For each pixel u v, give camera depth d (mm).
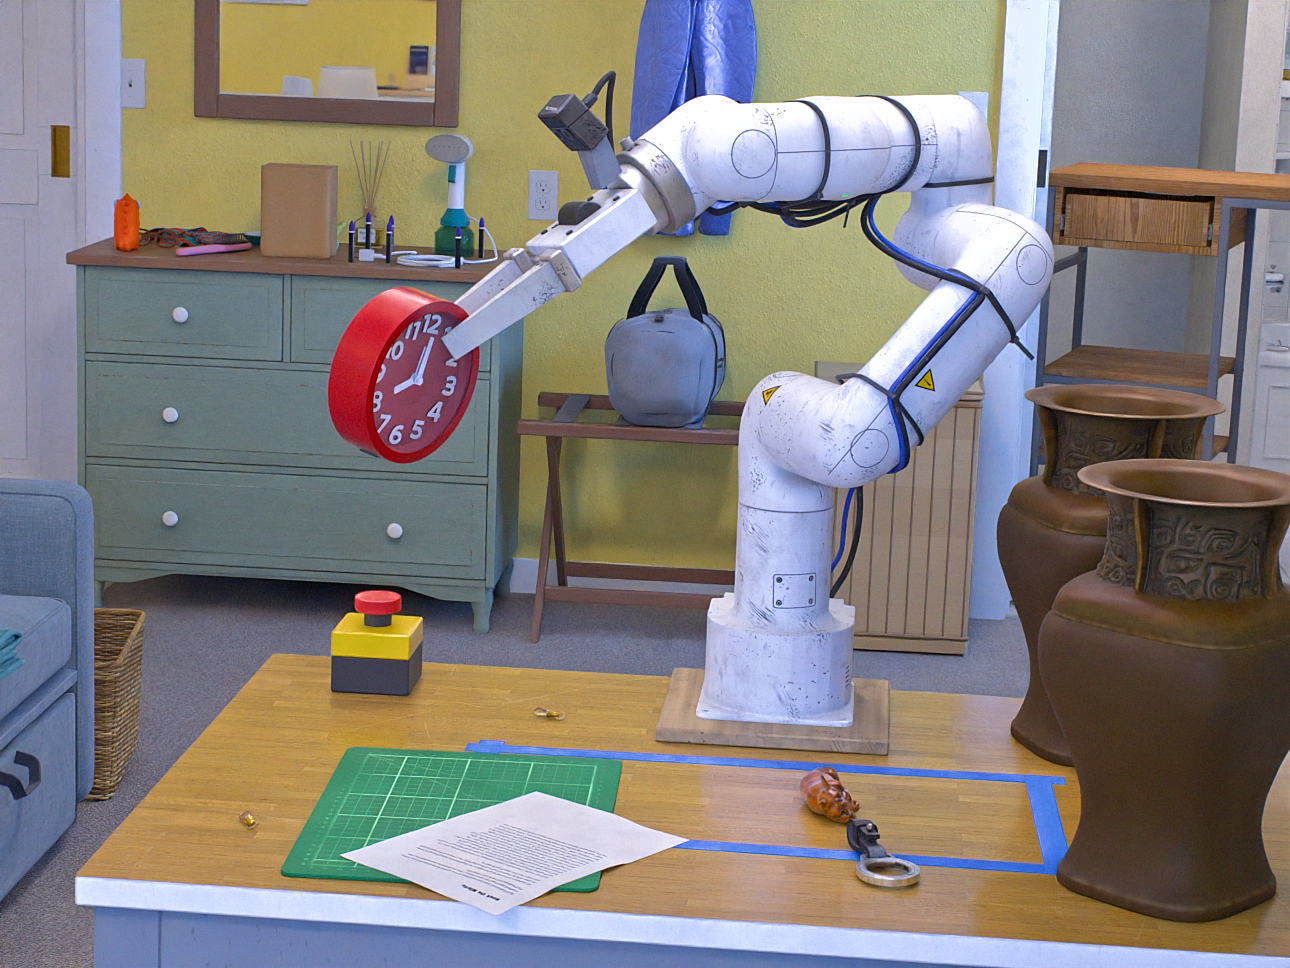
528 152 6164
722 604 2273
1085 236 6920
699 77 6015
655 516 6304
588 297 6217
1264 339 8763
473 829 1927
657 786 2054
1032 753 2175
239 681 5509
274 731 2161
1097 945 1754
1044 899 1835
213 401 5894
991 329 2108
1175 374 6955
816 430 2092
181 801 1977
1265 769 1819
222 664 5633
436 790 2015
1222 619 1752
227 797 1990
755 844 1927
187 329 5868
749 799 2030
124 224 5876
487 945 1804
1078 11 8740
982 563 6240
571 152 6156
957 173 2187
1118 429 2097
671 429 5789
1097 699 1797
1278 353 8152
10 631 3900
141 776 4861
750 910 1793
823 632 2190
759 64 6079
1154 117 8785
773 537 2184
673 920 1777
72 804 4426
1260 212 7950
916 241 2201
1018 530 2155
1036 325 6274
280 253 5897
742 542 2207
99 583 6019
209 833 1909
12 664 3910
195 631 5894
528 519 6333
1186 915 1798
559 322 6235
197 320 5862
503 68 6132
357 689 2278
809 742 2157
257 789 2012
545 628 6030
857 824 1910
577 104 2054
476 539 5905
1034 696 2198
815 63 6067
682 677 2320
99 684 4654
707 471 6272
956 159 2179
